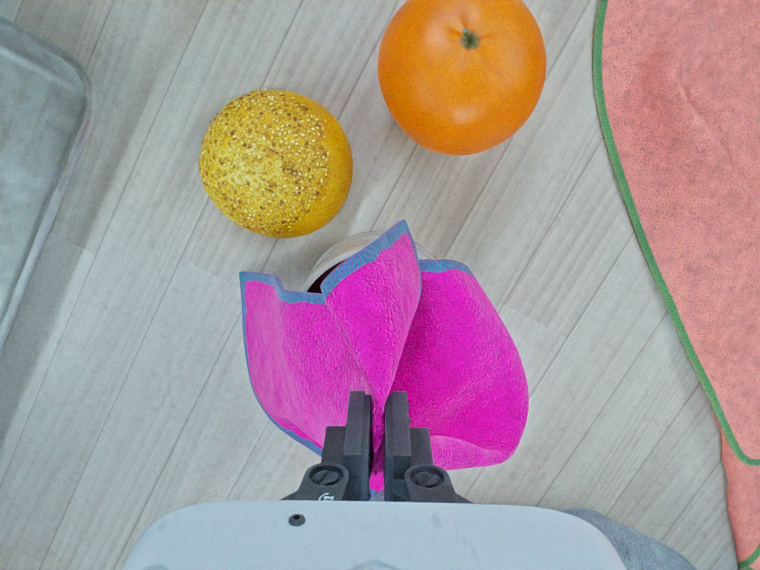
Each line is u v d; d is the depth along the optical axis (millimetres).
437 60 247
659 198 319
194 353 346
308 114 289
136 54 307
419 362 267
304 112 289
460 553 116
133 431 358
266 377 314
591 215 326
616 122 312
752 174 319
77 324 342
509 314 340
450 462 235
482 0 246
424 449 184
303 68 309
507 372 270
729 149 316
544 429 357
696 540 375
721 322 331
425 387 264
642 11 299
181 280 336
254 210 294
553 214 326
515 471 363
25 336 344
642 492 367
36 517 372
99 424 357
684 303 331
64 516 372
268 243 331
